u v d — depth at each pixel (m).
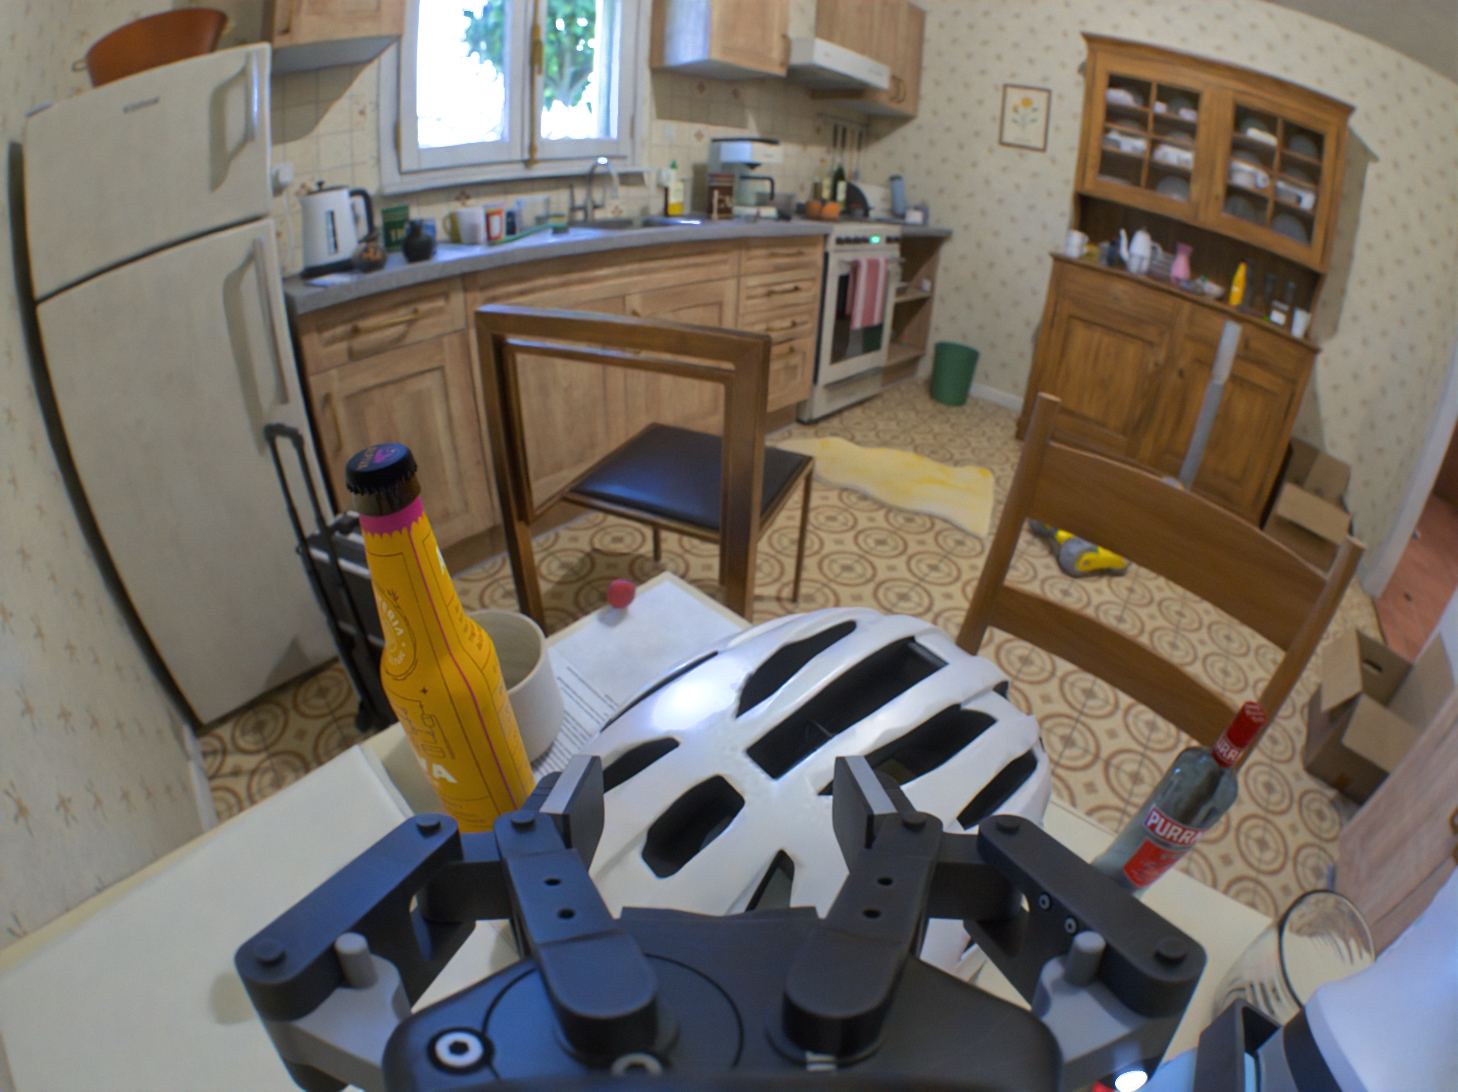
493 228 1.406
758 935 0.077
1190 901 0.262
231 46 0.855
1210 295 2.099
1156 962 0.057
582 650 0.438
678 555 1.853
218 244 0.766
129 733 0.642
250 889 0.218
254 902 0.213
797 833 0.186
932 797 0.201
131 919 0.167
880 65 2.237
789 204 2.479
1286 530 2.054
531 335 0.932
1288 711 1.300
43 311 0.498
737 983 0.066
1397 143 1.181
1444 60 0.672
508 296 1.412
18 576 0.394
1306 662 0.397
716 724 0.223
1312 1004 0.063
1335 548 1.891
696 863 0.182
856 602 1.706
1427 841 0.489
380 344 1.195
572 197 1.885
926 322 3.328
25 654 0.362
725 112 2.300
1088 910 0.073
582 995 0.053
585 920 0.070
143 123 0.520
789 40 1.921
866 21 2.243
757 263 2.051
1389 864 0.573
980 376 3.256
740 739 0.215
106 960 0.136
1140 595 1.781
